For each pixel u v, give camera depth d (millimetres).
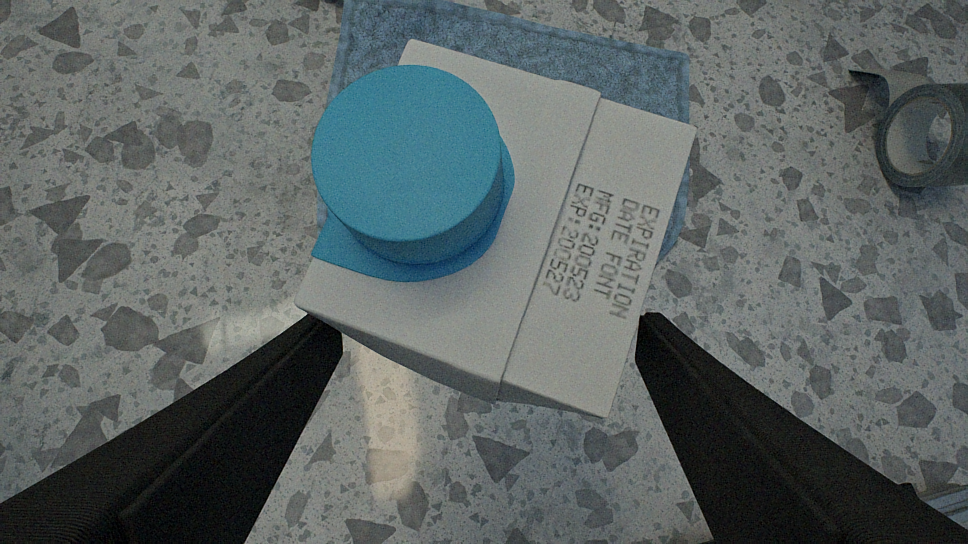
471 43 463
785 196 445
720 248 426
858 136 470
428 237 78
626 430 376
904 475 381
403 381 374
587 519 356
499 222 94
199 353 370
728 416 70
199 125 424
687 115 458
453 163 81
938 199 456
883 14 517
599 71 466
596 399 88
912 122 449
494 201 87
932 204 454
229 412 67
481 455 363
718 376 80
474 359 89
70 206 395
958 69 503
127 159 410
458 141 81
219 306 381
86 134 414
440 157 81
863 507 50
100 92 426
